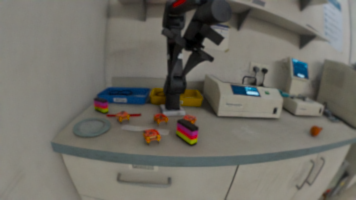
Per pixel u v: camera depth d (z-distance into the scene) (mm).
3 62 174
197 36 368
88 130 449
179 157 395
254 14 773
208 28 303
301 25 673
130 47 880
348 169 924
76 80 585
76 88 592
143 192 480
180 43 354
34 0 213
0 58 160
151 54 908
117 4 770
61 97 480
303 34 843
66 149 368
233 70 978
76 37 521
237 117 669
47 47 351
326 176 610
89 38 640
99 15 683
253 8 670
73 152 372
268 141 483
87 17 567
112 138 435
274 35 900
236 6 704
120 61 905
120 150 387
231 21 862
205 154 407
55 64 416
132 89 849
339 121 703
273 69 990
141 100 711
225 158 409
